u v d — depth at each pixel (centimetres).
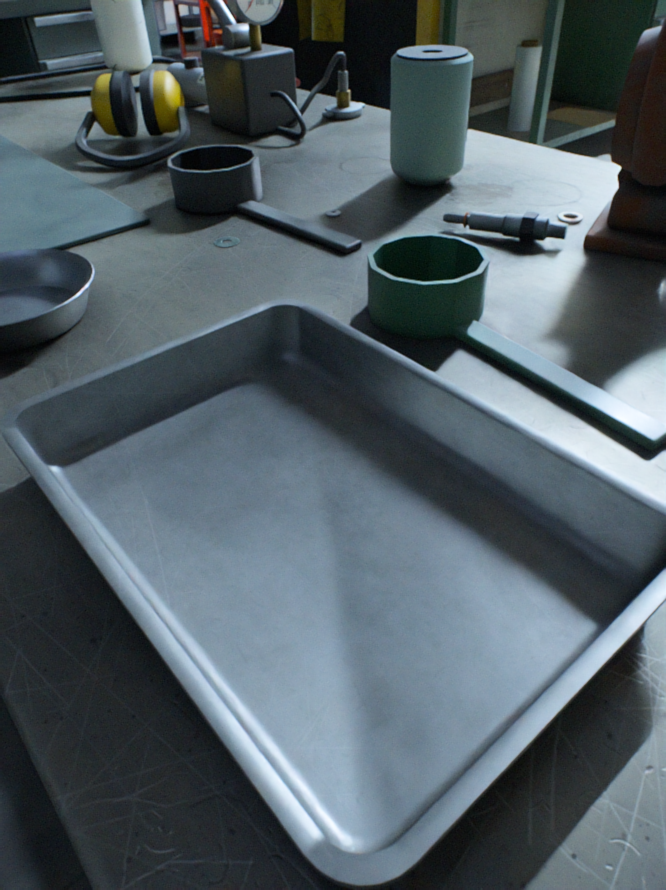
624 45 344.2
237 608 29.8
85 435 39.1
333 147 86.6
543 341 47.3
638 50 50.2
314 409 41.3
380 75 378.8
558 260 57.6
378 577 30.9
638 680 26.7
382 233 63.6
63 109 109.0
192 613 29.7
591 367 44.5
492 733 24.9
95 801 23.8
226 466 37.4
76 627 29.6
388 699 26.1
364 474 36.5
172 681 27.4
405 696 26.2
